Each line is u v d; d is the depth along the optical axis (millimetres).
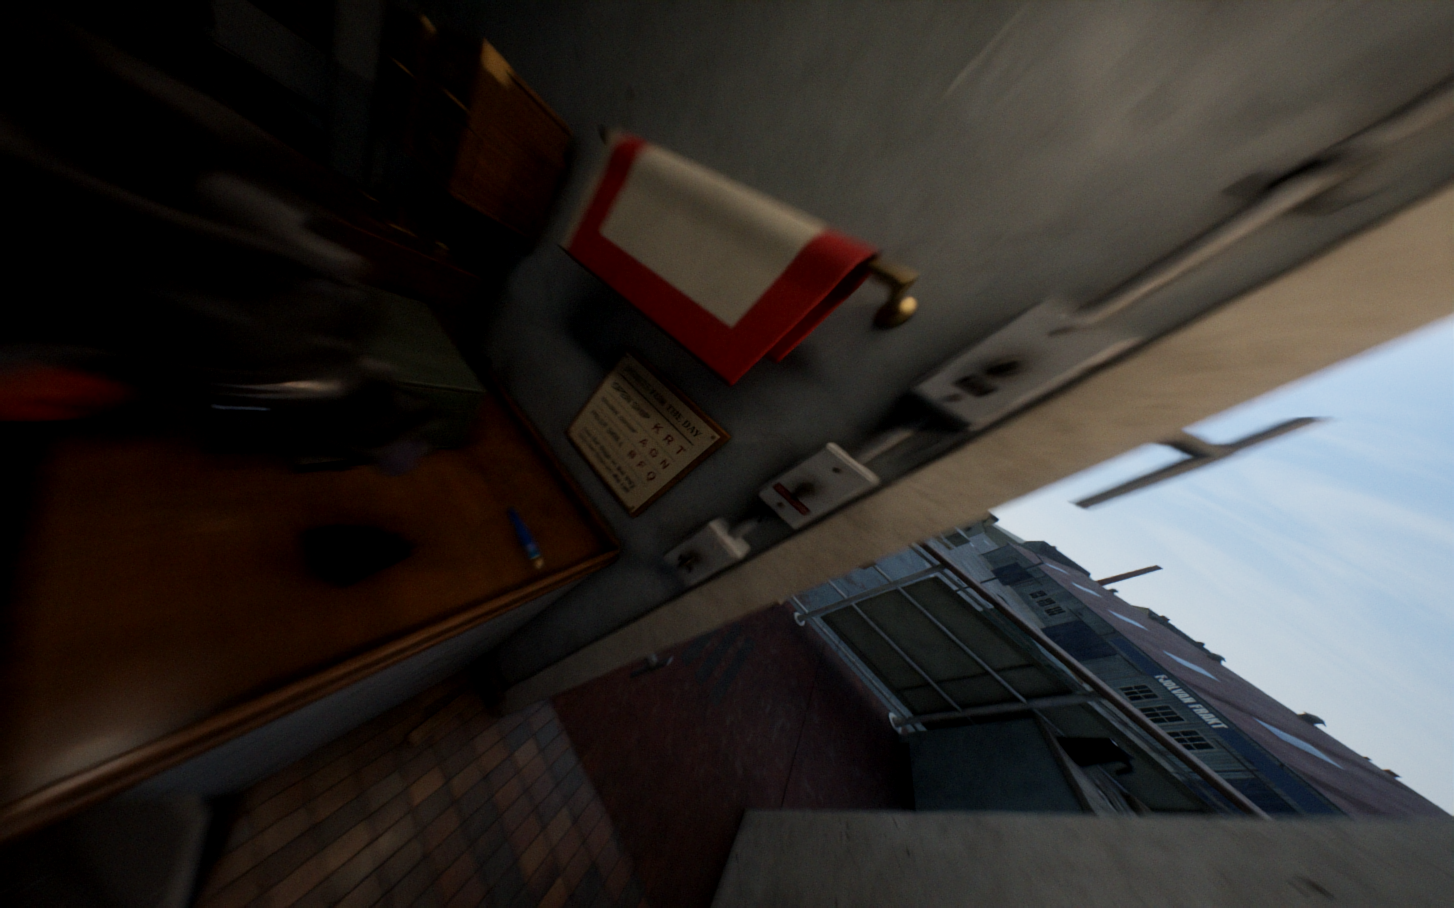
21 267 71
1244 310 169
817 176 283
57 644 185
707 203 258
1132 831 485
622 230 315
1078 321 180
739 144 320
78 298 79
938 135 236
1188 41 175
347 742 632
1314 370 159
